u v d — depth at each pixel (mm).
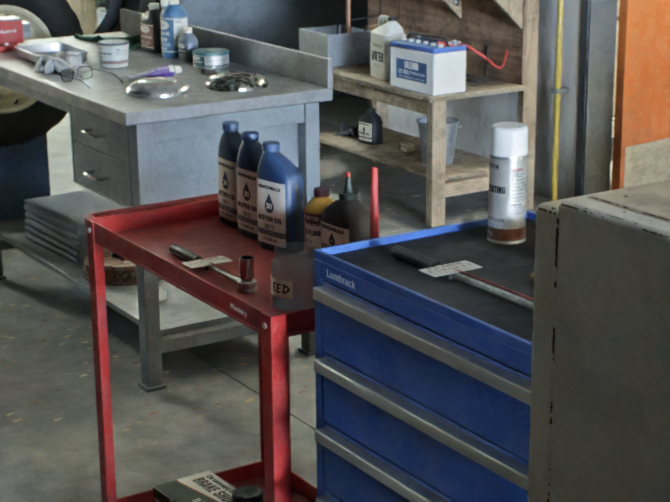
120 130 4525
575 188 6735
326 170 7475
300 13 9085
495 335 2140
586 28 6510
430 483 2343
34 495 3948
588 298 613
